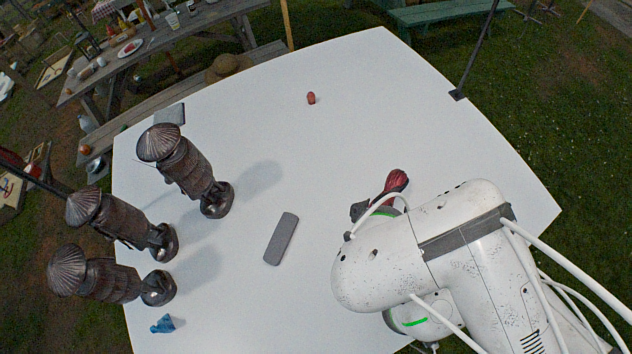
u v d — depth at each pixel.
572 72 2.303
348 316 0.627
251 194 0.817
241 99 1.038
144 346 0.566
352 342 0.590
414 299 0.241
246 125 0.963
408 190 0.803
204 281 0.678
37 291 1.249
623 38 2.981
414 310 0.419
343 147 0.893
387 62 1.123
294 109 0.991
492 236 0.211
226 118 0.989
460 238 0.222
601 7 3.813
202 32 1.779
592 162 1.634
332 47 1.195
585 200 1.492
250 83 1.087
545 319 0.176
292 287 0.671
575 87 2.147
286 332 0.608
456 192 0.256
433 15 1.929
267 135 0.933
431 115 0.955
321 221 0.766
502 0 2.243
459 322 0.402
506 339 0.180
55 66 3.062
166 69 2.470
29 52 3.555
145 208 0.801
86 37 1.319
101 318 1.208
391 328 0.587
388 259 0.250
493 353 0.188
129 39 1.528
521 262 0.184
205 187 0.637
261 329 0.612
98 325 1.181
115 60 1.382
